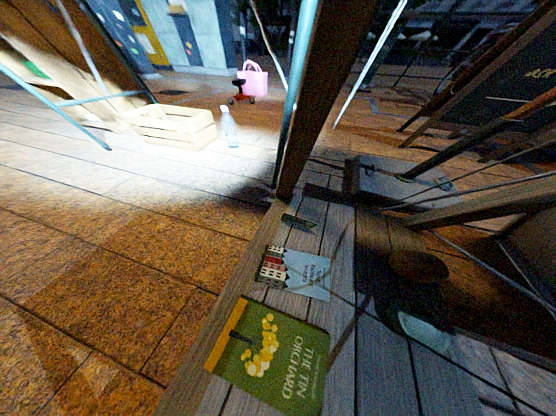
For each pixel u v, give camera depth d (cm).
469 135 40.9
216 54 270.2
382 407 15.7
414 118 100.7
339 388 16.5
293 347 17.8
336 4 9.0
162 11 238.1
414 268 20.8
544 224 33.6
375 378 17.1
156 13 242.7
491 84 62.4
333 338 19.3
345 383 16.7
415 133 85.0
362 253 27.8
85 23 65.7
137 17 264.3
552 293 35.1
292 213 34.0
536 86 58.7
